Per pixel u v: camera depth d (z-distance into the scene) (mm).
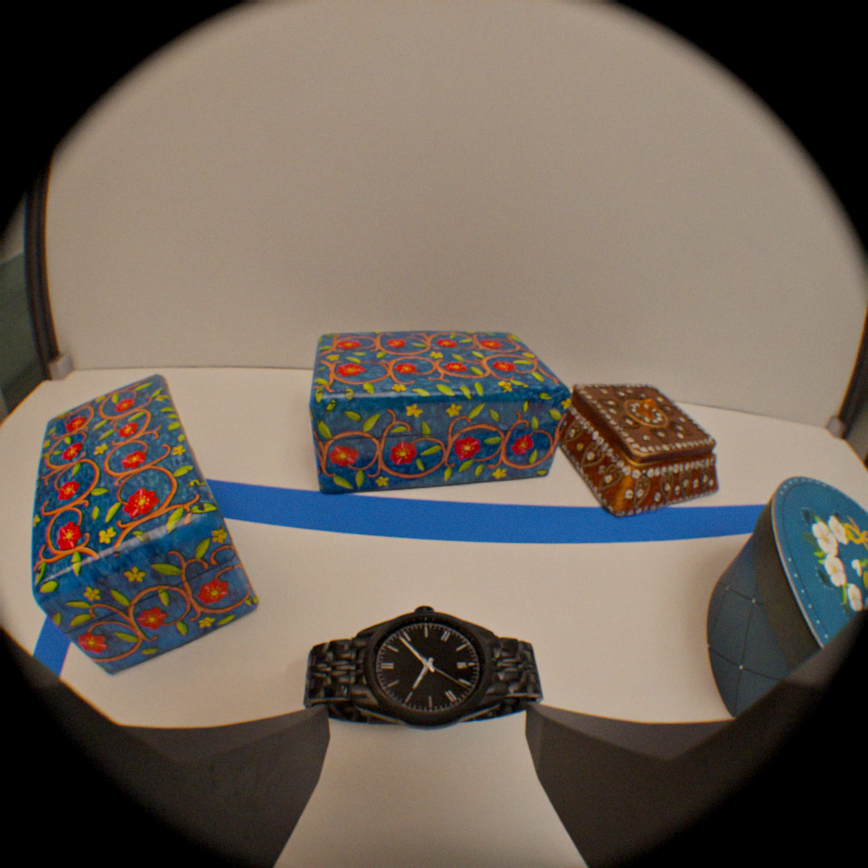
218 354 352
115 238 268
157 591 116
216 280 309
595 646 156
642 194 258
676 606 171
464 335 276
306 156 251
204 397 311
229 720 113
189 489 130
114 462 136
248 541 194
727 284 295
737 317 313
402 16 168
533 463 246
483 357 245
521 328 338
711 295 304
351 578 183
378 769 107
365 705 94
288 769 51
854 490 256
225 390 322
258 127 229
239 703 121
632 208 267
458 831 85
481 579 188
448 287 319
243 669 135
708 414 360
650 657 148
